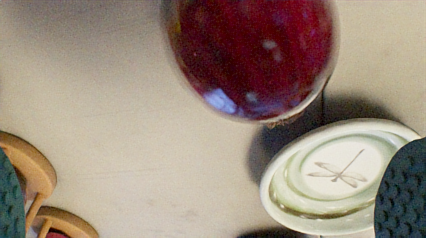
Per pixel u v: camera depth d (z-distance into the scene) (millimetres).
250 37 71
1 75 157
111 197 224
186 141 177
